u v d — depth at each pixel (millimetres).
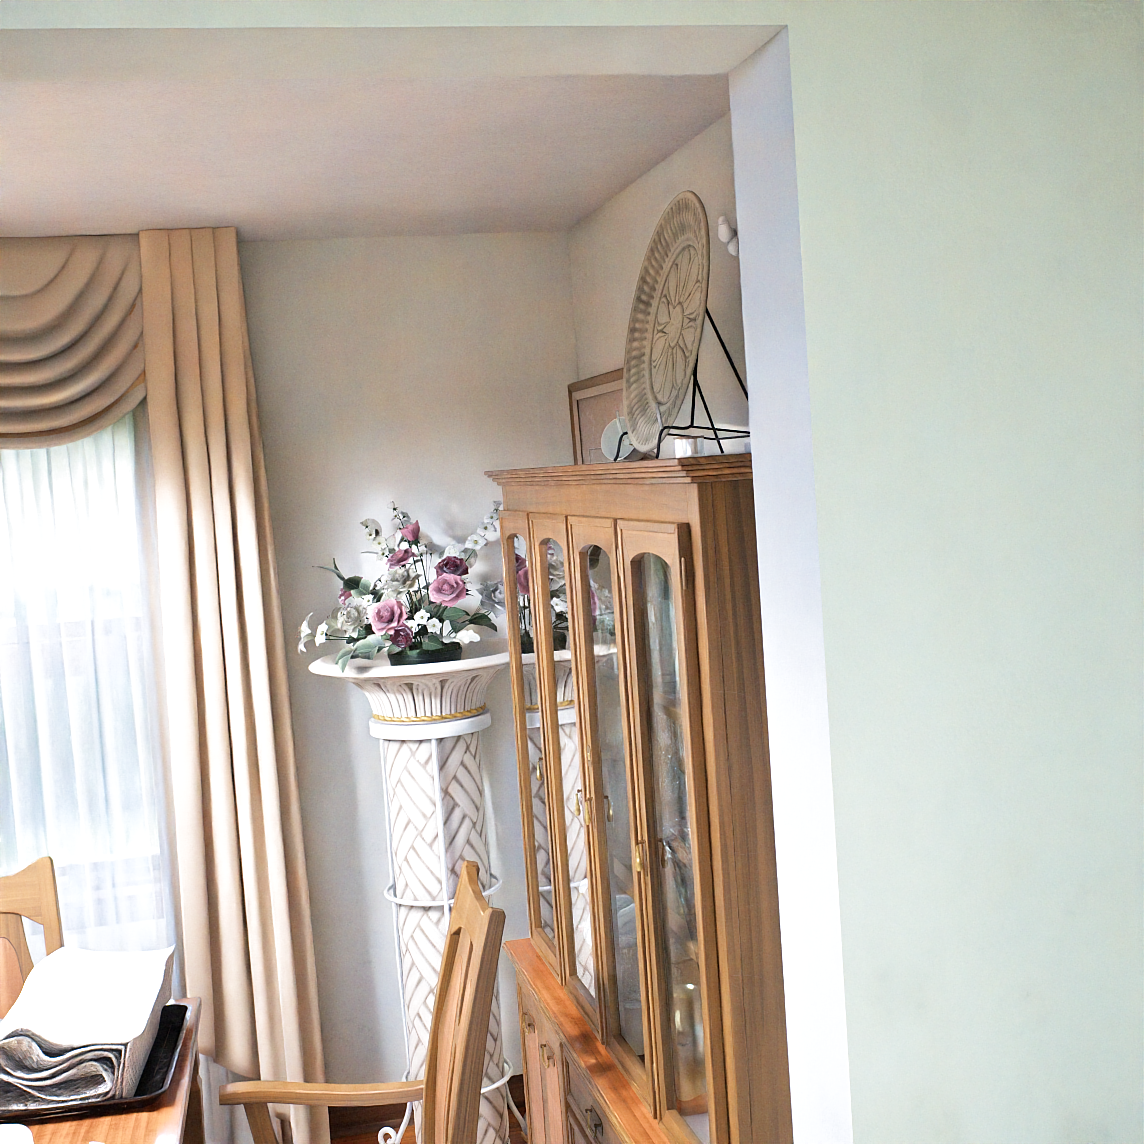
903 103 1023
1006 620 1061
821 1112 1113
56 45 934
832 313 1020
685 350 2650
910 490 1040
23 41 921
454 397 4178
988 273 1044
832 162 1014
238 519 3793
